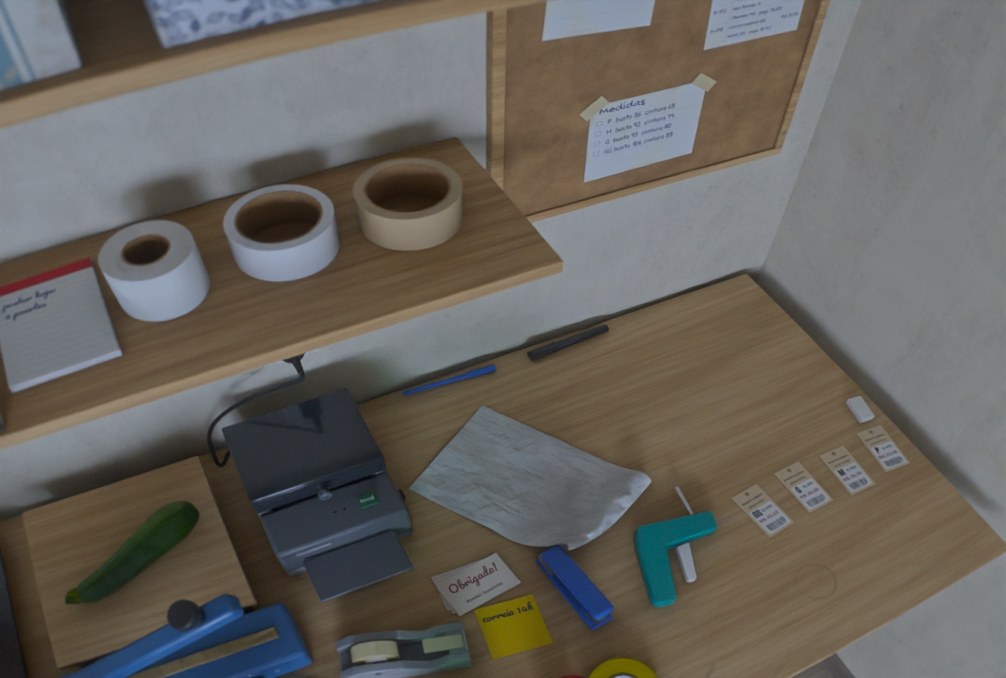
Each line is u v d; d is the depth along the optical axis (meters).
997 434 1.095
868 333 1.277
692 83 0.994
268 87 0.768
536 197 1.043
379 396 1.268
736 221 1.313
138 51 0.465
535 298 1.241
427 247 0.795
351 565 1.013
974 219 1.001
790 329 1.347
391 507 1.028
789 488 1.143
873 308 1.244
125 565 0.948
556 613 1.018
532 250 0.795
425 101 0.865
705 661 0.974
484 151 0.960
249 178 0.844
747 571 1.058
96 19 0.496
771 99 1.085
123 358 0.699
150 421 1.078
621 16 0.864
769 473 1.161
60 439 1.025
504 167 0.976
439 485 1.141
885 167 1.108
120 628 0.928
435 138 0.912
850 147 1.154
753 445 1.193
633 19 0.874
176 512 0.984
